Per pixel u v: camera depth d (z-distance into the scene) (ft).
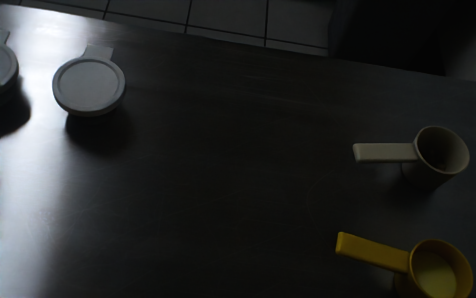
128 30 1.778
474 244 1.519
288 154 1.594
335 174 1.580
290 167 1.569
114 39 1.745
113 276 1.303
